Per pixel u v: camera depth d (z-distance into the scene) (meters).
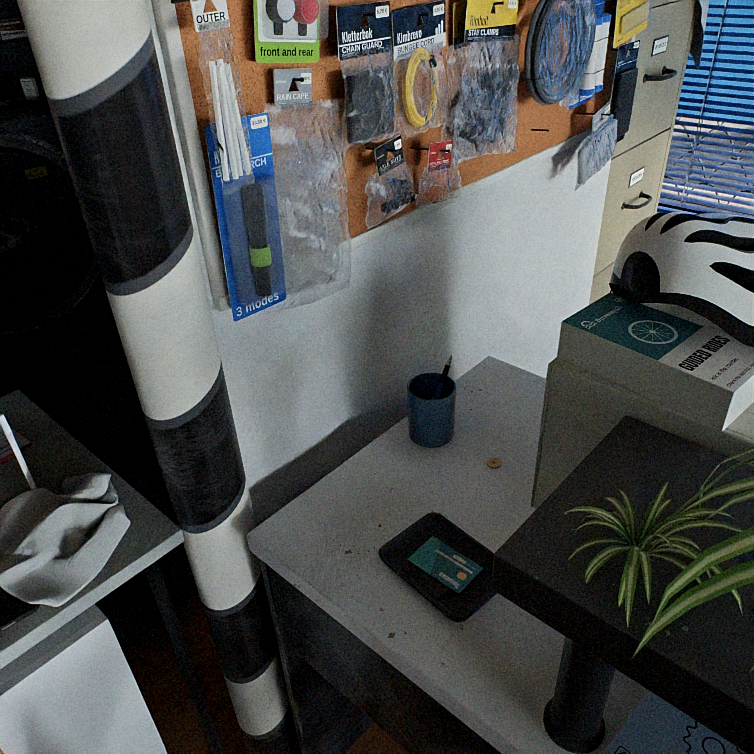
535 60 1.063
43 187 3.480
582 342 0.795
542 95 1.113
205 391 0.855
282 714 1.299
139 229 0.714
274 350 0.976
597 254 1.786
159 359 0.804
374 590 0.860
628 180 1.763
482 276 1.341
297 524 0.962
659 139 1.820
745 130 1.836
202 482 0.922
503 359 1.547
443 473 1.036
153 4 0.665
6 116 3.209
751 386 0.708
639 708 0.700
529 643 0.787
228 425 0.917
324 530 0.950
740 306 0.707
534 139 1.277
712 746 0.665
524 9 1.107
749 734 0.473
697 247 0.698
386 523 0.955
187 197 0.778
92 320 3.162
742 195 1.907
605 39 1.279
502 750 0.712
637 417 0.771
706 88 1.842
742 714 0.469
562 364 0.822
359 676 0.933
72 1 0.591
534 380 1.232
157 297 0.760
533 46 1.057
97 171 0.676
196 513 0.954
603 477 0.657
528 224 1.405
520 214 1.366
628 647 0.519
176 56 0.690
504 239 1.354
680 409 0.729
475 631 0.803
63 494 0.974
